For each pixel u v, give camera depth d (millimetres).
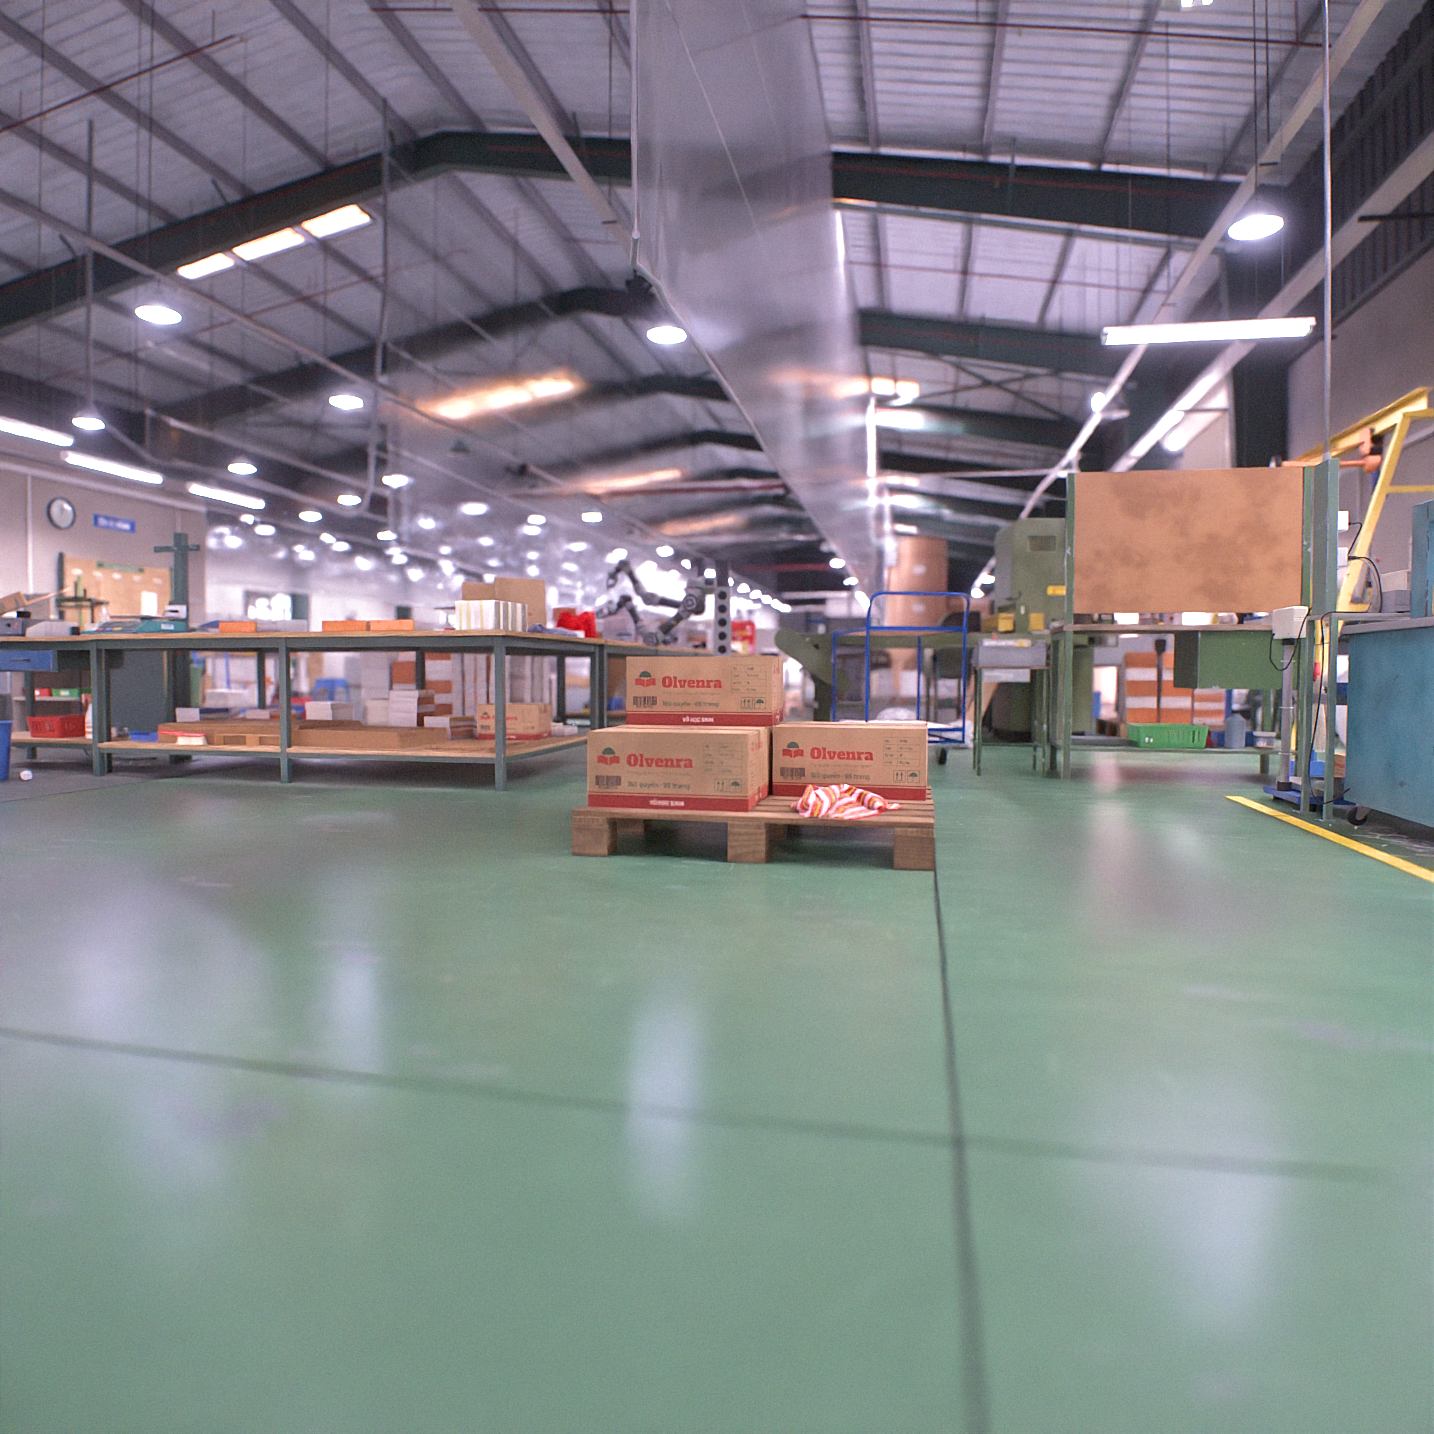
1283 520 4743
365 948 1931
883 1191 1030
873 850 3020
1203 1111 1210
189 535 12136
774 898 2380
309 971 1778
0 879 2512
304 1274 875
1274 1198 1001
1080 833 3332
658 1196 1020
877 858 2890
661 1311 831
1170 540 4862
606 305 8162
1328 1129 1153
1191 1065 1355
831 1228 960
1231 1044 1430
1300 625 3895
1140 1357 766
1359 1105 1216
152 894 2371
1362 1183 1026
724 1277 880
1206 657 4857
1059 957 1882
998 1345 785
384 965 1821
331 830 3352
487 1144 1131
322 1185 1032
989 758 6209
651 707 3332
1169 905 2297
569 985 1715
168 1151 1097
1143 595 4902
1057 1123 1184
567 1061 1378
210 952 1889
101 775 4970
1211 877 2608
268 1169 1063
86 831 3282
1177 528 4852
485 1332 801
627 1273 885
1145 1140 1136
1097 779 5003
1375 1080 1291
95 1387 721
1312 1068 1336
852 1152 1116
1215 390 13195
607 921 2157
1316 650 4731
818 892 2446
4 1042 1407
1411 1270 868
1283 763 4023
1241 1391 724
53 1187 1010
